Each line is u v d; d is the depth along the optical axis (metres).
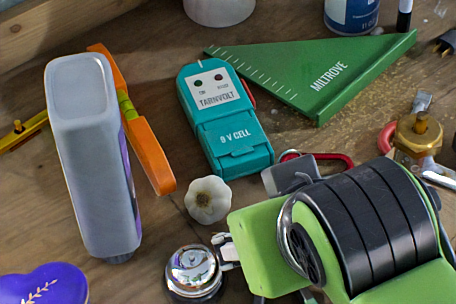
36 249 0.927
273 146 1.000
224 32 1.118
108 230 0.827
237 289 0.887
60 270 0.845
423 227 0.488
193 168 0.985
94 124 0.722
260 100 1.044
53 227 0.943
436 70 1.063
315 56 1.070
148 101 1.050
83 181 0.770
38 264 0.915
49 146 1.013
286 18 1.130
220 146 0.964
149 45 1.109
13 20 1.047
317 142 1.001
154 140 0.957
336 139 1.003
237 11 1.112
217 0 1.090
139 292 0.890
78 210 0.805
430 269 0.492
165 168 0.941
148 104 1.047
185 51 1.100
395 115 1.022
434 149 0.827
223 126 0.981
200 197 0.919
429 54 1.080
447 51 1.068
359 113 1.026
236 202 0.954
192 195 0.927
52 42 1.104
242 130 0.977
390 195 0.489
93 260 0.915
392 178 0.495
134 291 0.891
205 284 0.857
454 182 0.834
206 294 0.865
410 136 0.827
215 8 1.100
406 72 1.063
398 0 1.143
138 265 0.910
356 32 1.100
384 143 0.981
